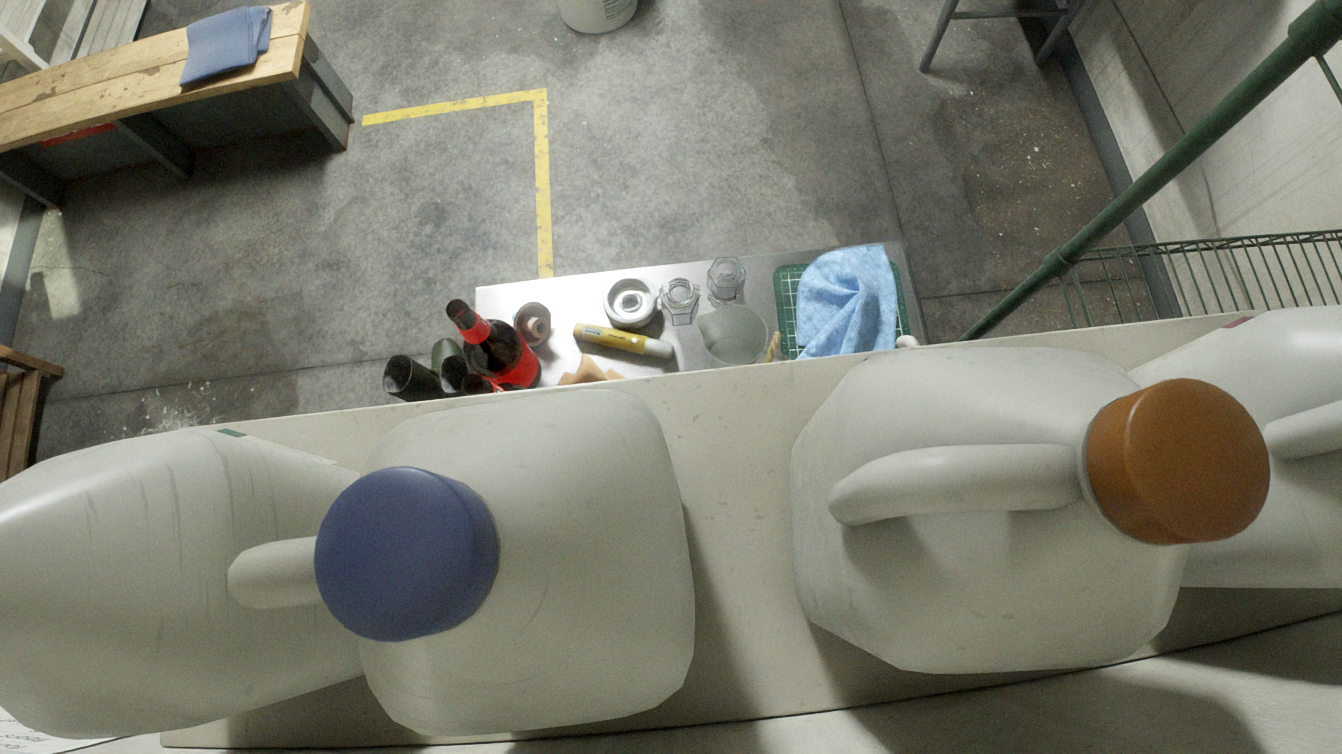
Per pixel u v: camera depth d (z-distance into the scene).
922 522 0.228
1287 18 1.309
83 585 0.214
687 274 1.061
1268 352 0.276
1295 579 0.265
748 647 0.410
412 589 0.151
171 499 0.254
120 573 0.226
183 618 0.241
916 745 0.308
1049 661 0.231
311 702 0.408
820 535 0.319
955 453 0.183
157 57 1.881
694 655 0.410
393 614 0.149
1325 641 0.335
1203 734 0.247
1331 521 0.242
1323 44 0.399
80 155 2.169
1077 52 2.149
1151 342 0.460
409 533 0.155
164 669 0.232
